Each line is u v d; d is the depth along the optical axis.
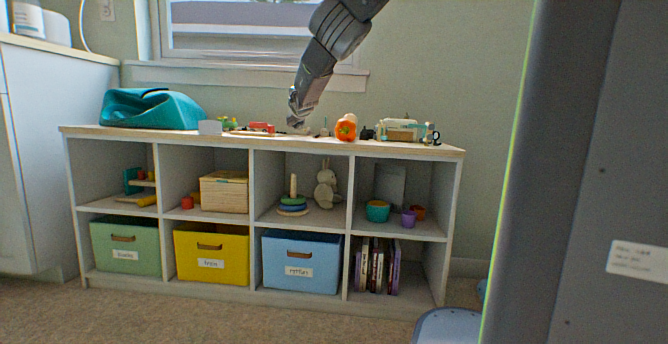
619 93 0.254
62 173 1.105
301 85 0.712
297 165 1.311
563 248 0.291
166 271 1.069
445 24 1.169
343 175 1.300
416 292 1.098
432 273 1.115
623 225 0.267
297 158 1.304
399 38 1.195
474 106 1.218
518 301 0.317
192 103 1.138
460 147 1.255
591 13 0.255
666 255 0.258
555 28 0.271
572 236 0.285
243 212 1.067
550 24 0.274
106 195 1.172
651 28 0.239
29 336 0.877
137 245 1.082
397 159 1.264
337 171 1.299
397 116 1.254
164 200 1.031
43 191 1.045
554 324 0.303
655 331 0.270
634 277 0.270
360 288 1.077
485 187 1.278
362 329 0.982
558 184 0.284
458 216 1.313
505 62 1.175
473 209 1.301
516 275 0.316
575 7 0.259
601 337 0.288
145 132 0.966
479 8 1.147
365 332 0.969
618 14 0.246
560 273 0.296
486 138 1.238
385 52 1.210
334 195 1.263
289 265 1.043
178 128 1.055
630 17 0.244
